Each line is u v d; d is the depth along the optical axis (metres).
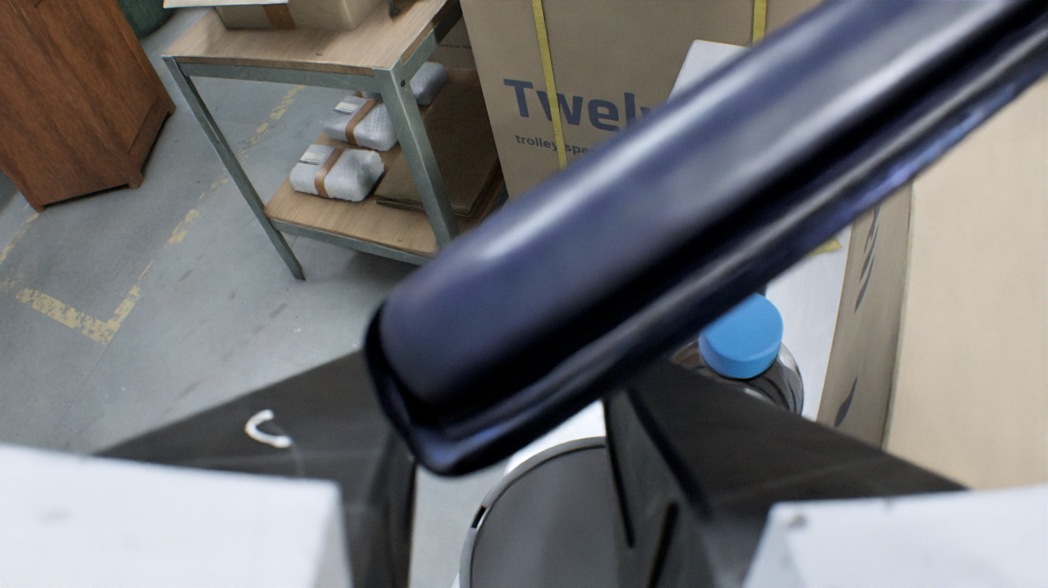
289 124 1.892
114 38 1.745
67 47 1.535
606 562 0.215
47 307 1.649
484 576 0.216
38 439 1.398
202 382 1.416
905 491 0.053
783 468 0.058
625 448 0.082
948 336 0.178
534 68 0.890
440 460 0.050
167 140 1.977
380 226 1.292
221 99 2.047
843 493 0.053
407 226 1.281
